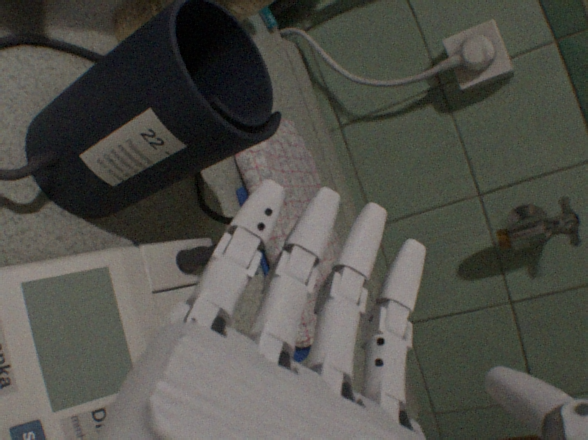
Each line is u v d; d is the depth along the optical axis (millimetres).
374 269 664
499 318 596
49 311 208
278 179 463
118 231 307
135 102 208
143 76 202
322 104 656
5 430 185
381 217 177
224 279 132
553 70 501
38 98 277
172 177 251
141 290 240
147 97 205
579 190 516
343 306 150
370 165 641
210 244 295
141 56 201
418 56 577
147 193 269
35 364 199
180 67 192
